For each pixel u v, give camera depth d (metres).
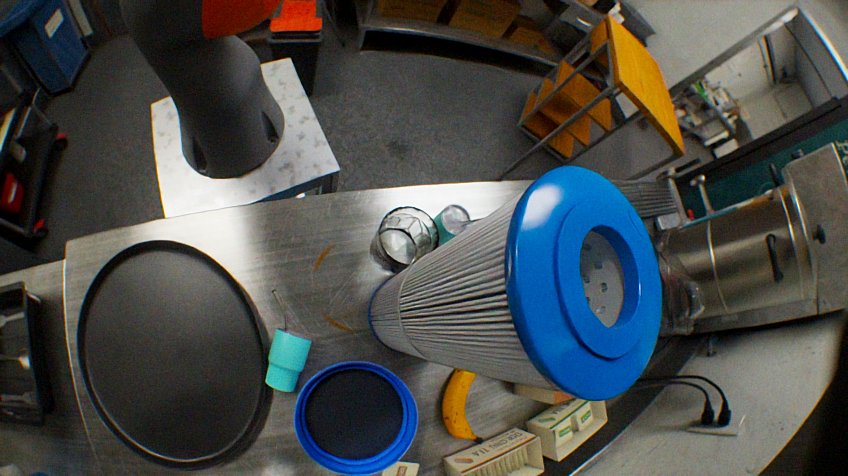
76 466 0.168
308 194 1.346
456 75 1.940
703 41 1.514
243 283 0.383
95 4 0.649
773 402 0.262
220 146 0.427
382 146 1.560
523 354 0.118
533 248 0.118
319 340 0.404
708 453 0.277
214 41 0.303
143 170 1.031
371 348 0.429
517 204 0.129
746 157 0.666
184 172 0.460
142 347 0.289
